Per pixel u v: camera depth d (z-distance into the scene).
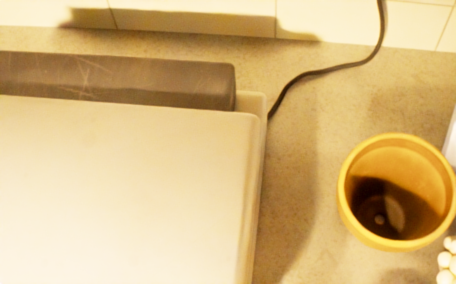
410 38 0.692
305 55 0.718
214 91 0.533
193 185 0.468
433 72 0.692
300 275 0.599
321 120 0.677
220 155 0.478
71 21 0.756
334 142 0.663
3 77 0.561
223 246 0.444
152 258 0.444
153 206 0.463
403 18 0.660
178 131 0.490
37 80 0.555
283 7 0.676
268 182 0.649
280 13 0.687
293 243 0.615
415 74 0.693
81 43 0.754
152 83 0.543
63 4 0.724
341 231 0.616
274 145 0.668
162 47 0.740
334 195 0.635
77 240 0.455
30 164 0.488
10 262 0.451
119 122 0.499
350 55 0.712
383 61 0.705
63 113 0.508
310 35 0.718
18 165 0.489
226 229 0.450
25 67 0.564
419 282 0.583
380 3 0.602
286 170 0.653
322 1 0.656
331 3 0.657
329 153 0.658
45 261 0.449
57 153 0.491
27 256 0.452
